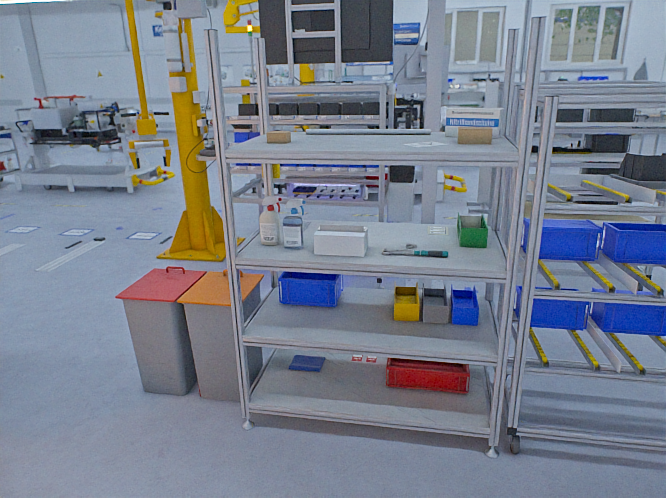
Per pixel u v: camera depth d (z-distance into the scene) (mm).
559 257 2248
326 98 4356
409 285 3989
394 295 2435
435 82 3392
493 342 2174
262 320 2410
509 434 2185
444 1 3220
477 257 2090
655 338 2291
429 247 2218
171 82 4208
